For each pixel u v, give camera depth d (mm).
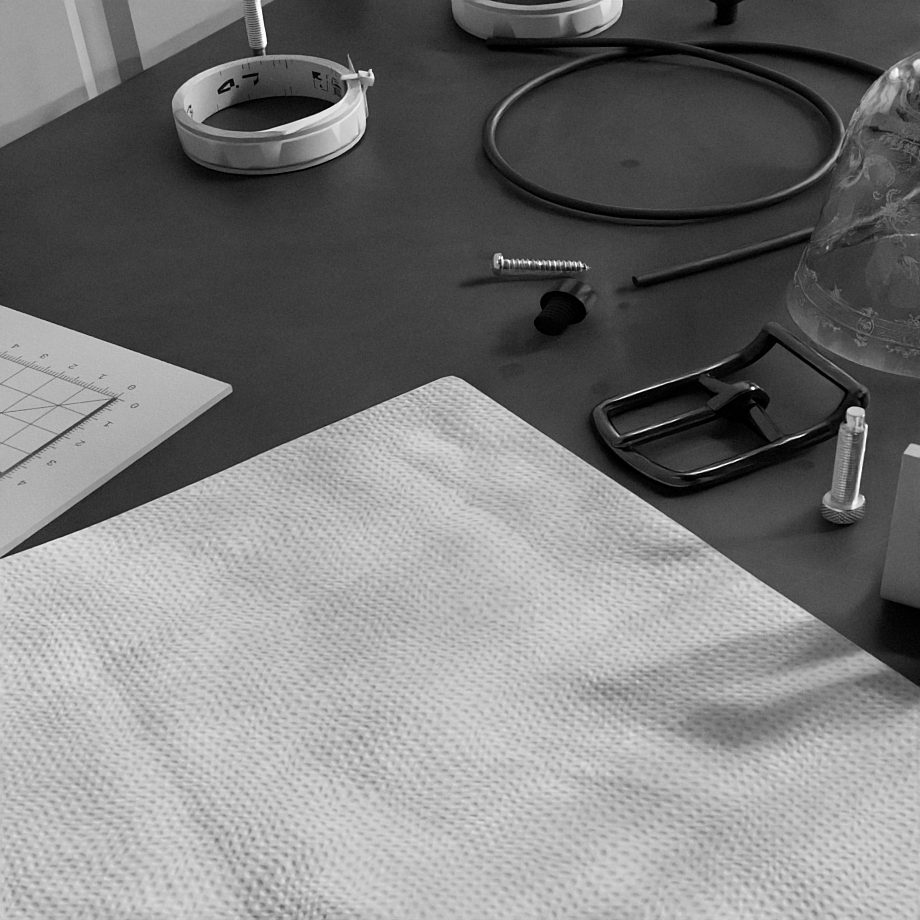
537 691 397
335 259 541
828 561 427
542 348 500
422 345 504
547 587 423
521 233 548
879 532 434
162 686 403
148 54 677
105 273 540
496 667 403
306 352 504
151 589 428
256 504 451
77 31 646
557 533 437
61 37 638
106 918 355
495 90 621
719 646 405
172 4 676
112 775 383
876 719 386
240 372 498
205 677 405
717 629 409
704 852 361
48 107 647
